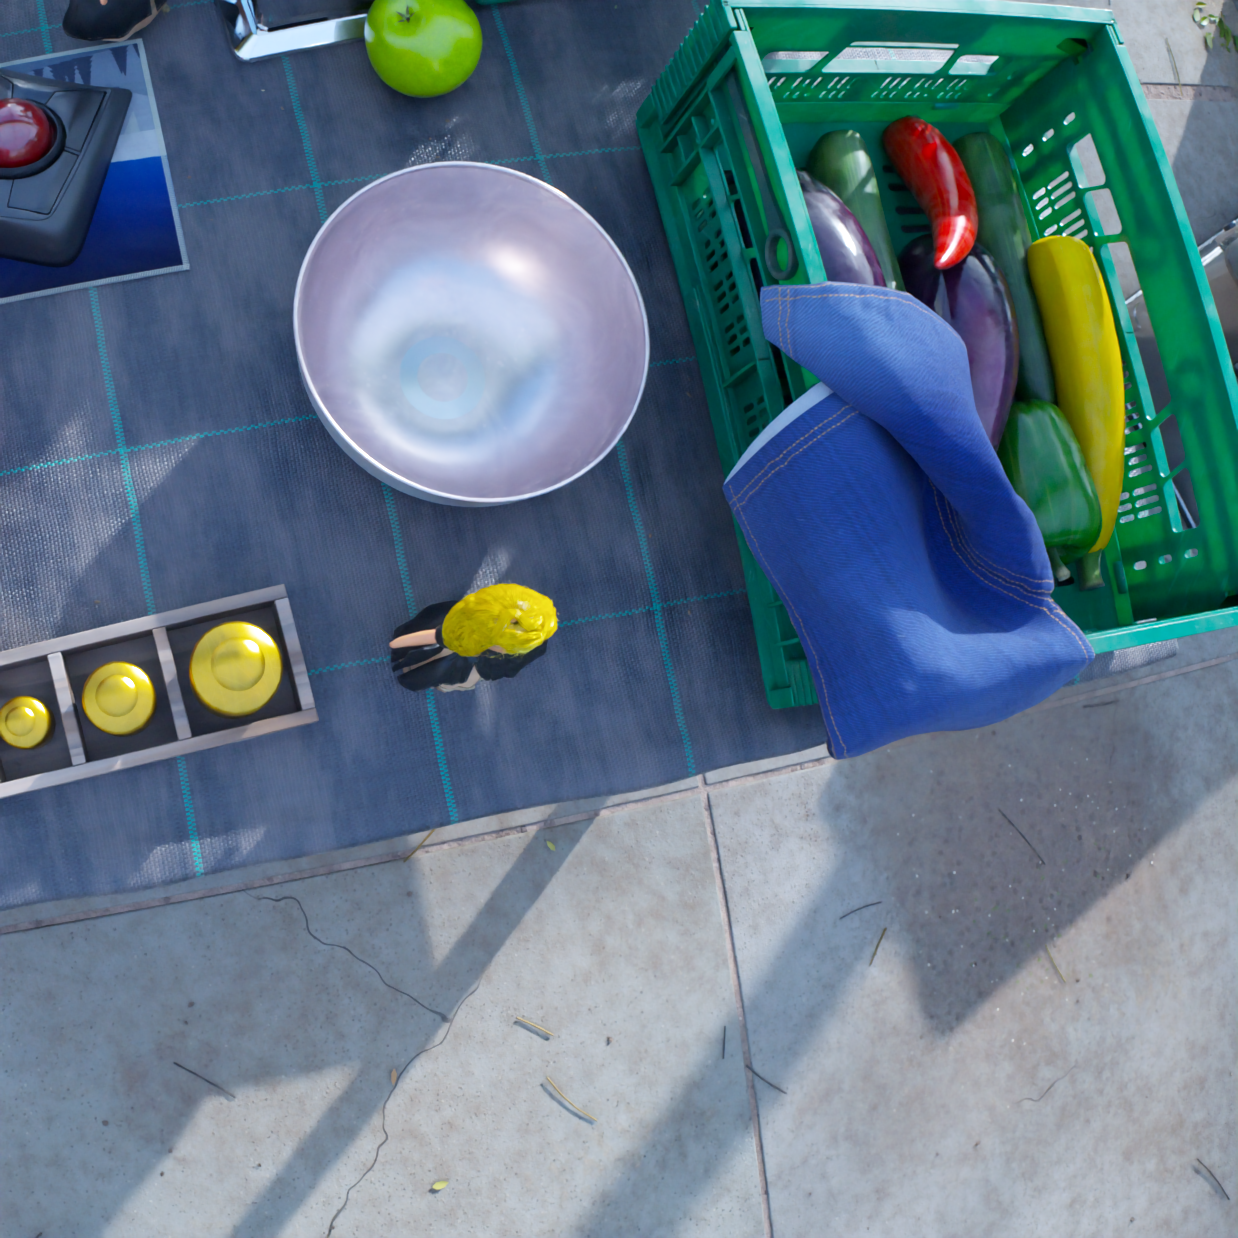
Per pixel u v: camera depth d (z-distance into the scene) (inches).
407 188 25.27
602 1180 55.95
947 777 57.58
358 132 28.23
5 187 26.30
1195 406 22.79
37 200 26.30
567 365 27.00
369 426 27.35
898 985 56.74
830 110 27.13
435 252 27.19
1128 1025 56.49
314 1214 55.81
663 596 27.29
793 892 57.15
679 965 56.85
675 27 28.58
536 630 21.89
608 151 28.25
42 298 27.82
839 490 21.48
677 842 57.35
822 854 57.31
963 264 24.76
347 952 56.89
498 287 27.43
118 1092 56.30
